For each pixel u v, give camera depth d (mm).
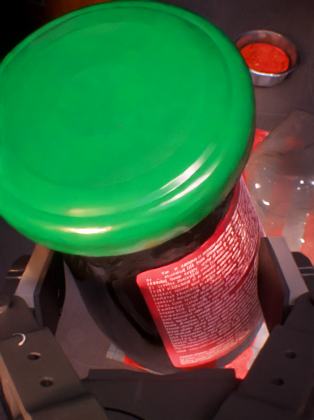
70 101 120
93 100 119
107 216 107
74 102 120
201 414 102
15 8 751
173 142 110
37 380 103
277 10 737
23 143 118
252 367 105
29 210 111
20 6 660
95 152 113
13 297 141
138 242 109
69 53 126
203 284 155
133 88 118
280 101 644
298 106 639
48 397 99
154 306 158
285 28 716
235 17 728
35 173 114
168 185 106
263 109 637
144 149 111
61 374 105
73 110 119
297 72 670
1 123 121
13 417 120
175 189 106
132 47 122
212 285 158
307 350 108
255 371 103
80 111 118
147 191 107
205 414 102
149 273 141
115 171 110
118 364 484
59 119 118
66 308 513
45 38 129
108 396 107
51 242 112
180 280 147
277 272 150
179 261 139
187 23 121
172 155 108
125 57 122
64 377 104
